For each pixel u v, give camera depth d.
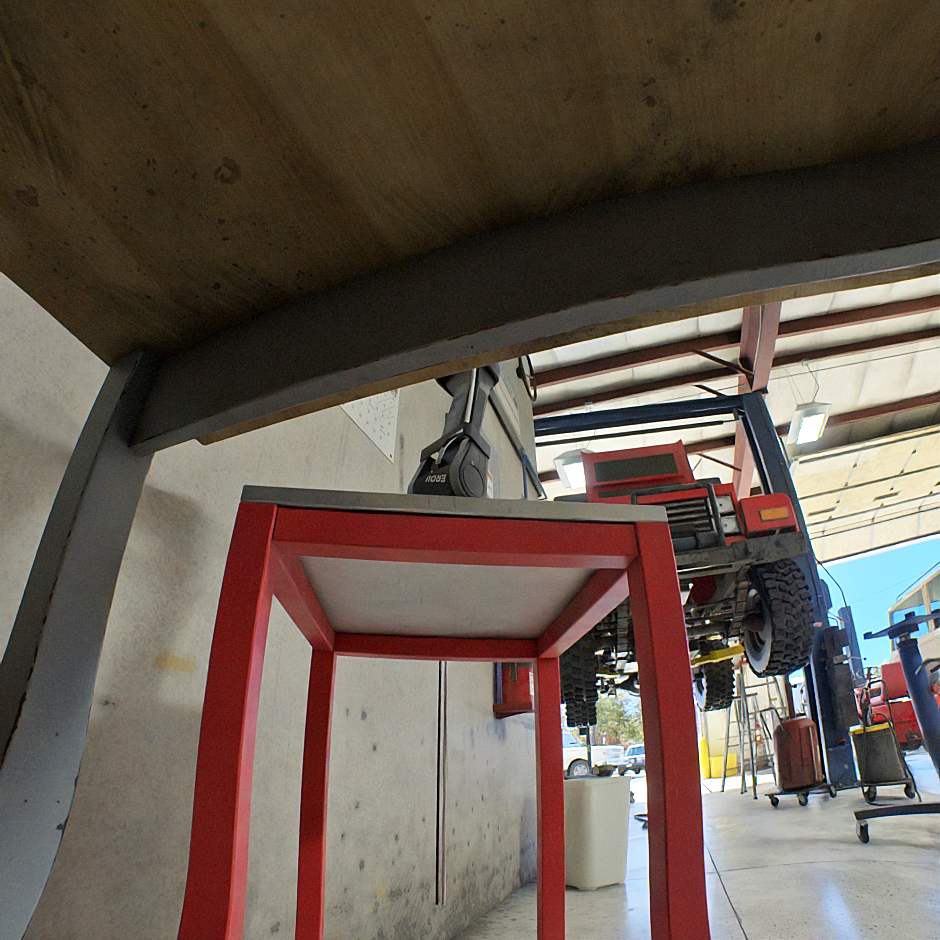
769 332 4.840
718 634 3.540
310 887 0.531
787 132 0.205
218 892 0.249
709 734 8.854
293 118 0.213
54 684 0.224
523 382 3.626
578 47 0.184
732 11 0.163
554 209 0.262
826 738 3.427
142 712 0.595
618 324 0.333
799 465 7.185
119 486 0.301
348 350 0.264
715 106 0.200
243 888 0.270
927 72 0.177
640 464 4.941
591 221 0.249
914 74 0.177
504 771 1.928
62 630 0.238
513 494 2.913
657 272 0.215
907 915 1.082
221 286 0.301
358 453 1.349
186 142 0.215
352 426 1.344
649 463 4.923
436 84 0.202
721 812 3.404
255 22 0.170
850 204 0.195
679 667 0.363
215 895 0.248
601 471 4.996
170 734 0.629
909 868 1.379
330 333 0.278
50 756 0.209
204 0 0.162
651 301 0.217
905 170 0.192
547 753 0.662
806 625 2.878
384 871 1.012
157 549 0.697
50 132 0.199
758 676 3.199
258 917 0.647
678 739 0.334
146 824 0.537
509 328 0.234
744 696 4.548
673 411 5.549
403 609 0.631
